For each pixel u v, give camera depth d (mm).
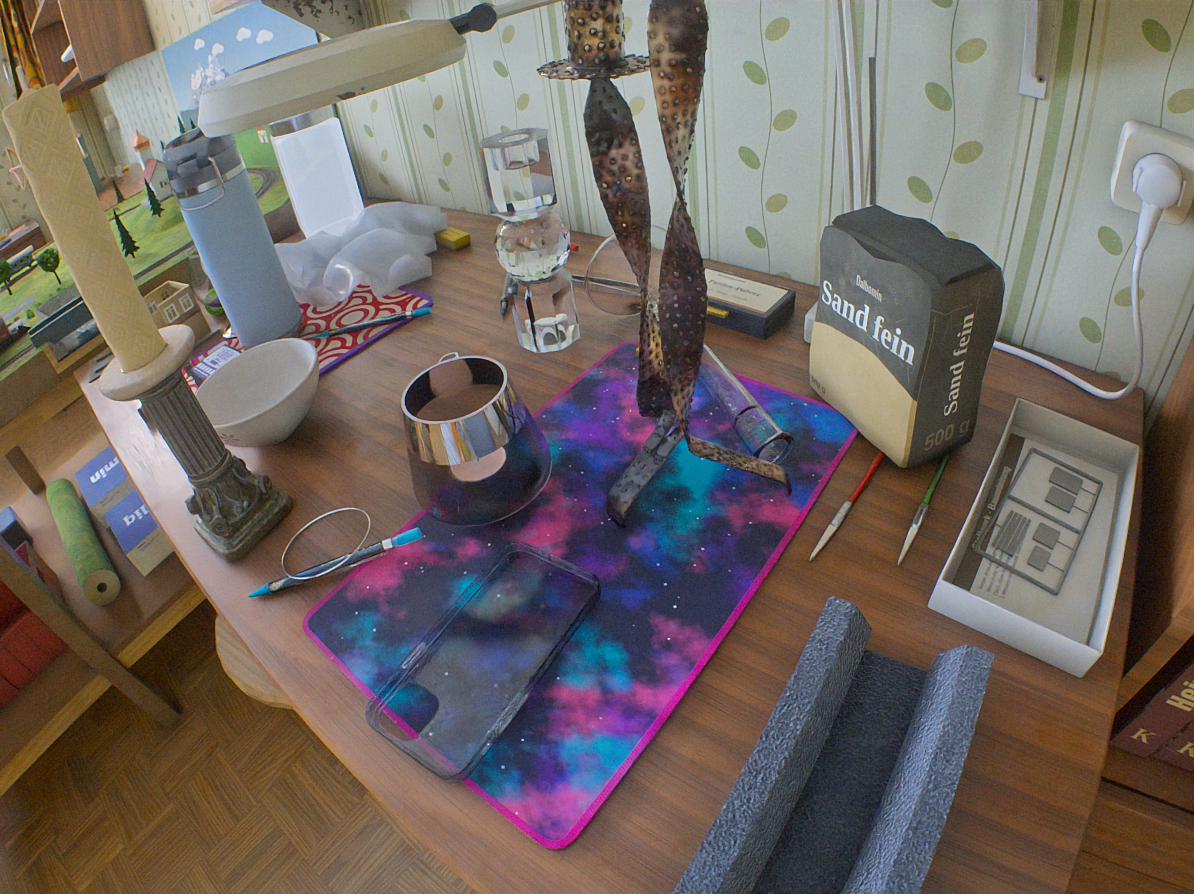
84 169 258
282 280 606
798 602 365
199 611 1260
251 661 665
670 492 435
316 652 354
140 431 552
